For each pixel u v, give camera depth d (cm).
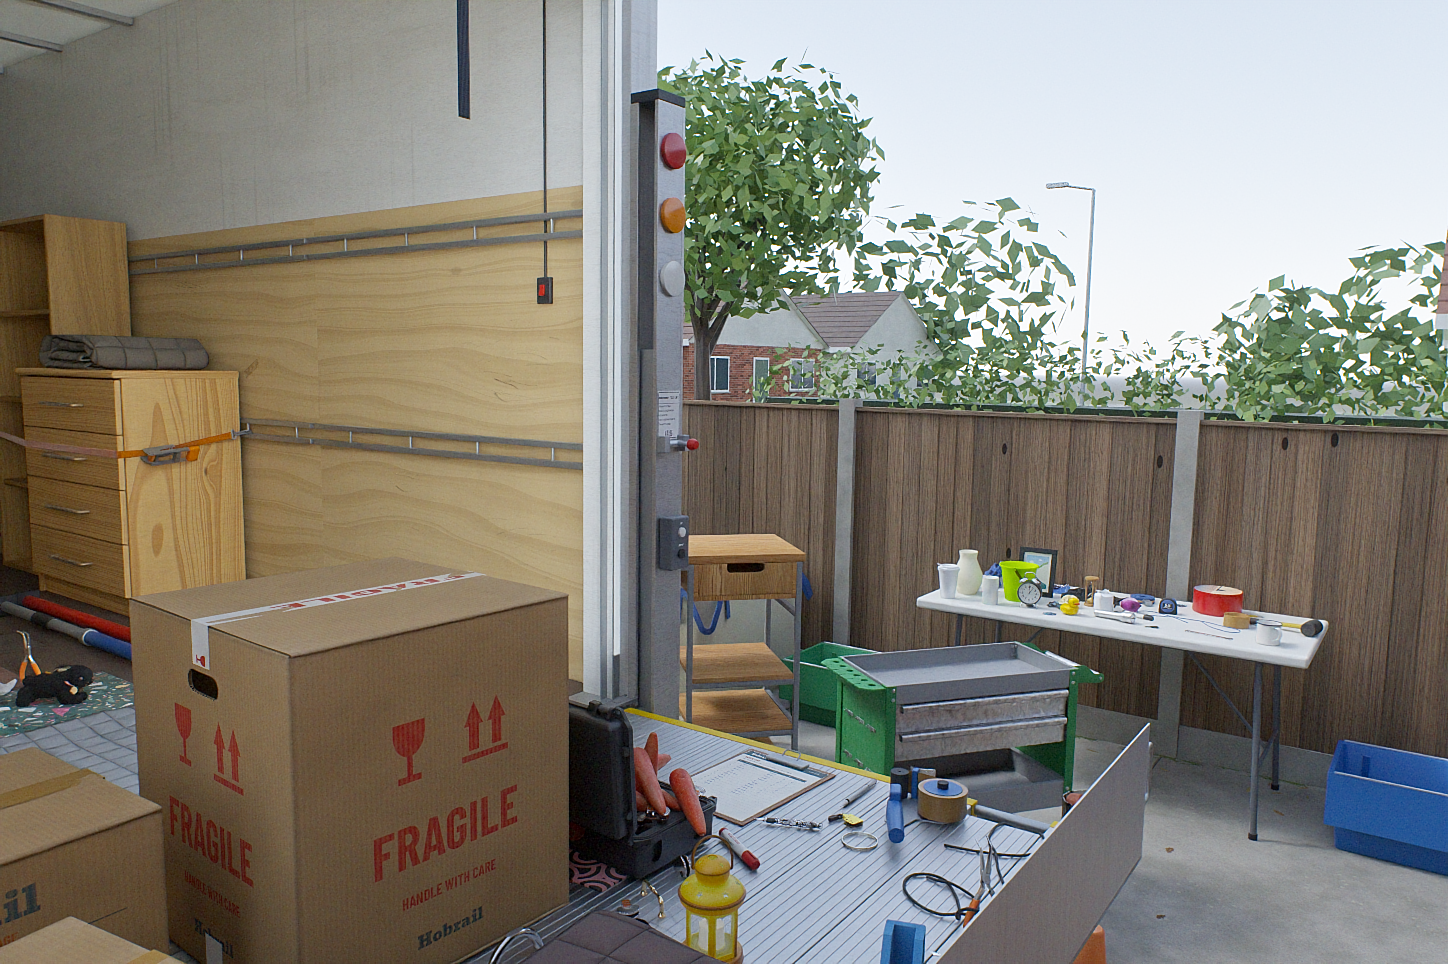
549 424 277.7
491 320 287.5
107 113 406.1
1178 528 457.2
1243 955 308.5
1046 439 491.2
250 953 135.6
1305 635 393.8
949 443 520.1
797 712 428.5
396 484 318.7
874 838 188.4
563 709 159.4
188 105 370.8
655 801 175.3
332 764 128.7
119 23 386.4
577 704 170.4
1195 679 461.5
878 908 164.1
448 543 306.6
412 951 140.7
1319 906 337.7
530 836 156.2
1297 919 329.4
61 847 112.8
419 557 315.2
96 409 336.0
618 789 164.3
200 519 352.9
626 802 166.0
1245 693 449.7
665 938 134.1
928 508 530.0
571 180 266.0
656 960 128.3
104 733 230.1
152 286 396.3
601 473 257.8
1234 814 407.5
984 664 356.4
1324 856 373.0
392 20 301.7
